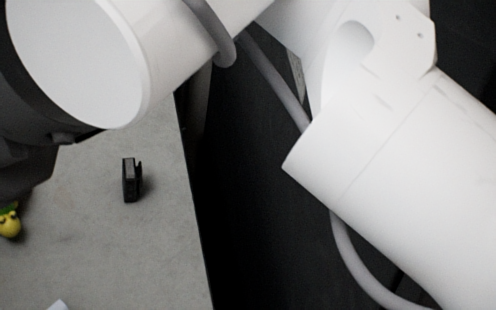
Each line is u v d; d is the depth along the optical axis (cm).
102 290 105.4
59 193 111.5
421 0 38.2
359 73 35.2
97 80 35.5
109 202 111.5
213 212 138.1
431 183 34.7
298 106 42.2
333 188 36.2
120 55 33.9
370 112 35.0
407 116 35.0
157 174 114.2
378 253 69.6
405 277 65.2
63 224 109.4
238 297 125.2
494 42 49.0
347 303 78.2
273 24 43.1
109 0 33.0
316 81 41.7
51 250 107.5
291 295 96.7
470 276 34.9
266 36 96.8
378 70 35.4
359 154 35.1
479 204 34.4
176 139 117.1
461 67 53.1
